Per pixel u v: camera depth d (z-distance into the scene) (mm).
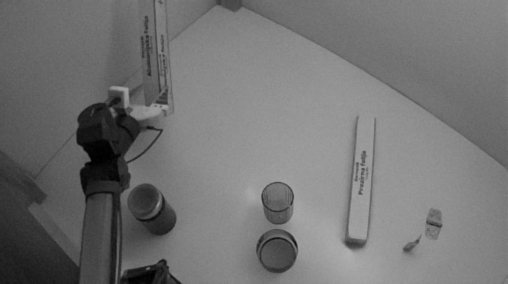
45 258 1685
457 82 854
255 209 932
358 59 1033
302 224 918
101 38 879
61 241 918
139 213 786
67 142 1006
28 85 773
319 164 965
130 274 721
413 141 982
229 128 1002
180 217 929
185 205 938
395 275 876
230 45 1094
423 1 726
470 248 890
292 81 1046
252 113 1015
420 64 893
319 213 926
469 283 864
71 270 1666
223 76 1056
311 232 912
